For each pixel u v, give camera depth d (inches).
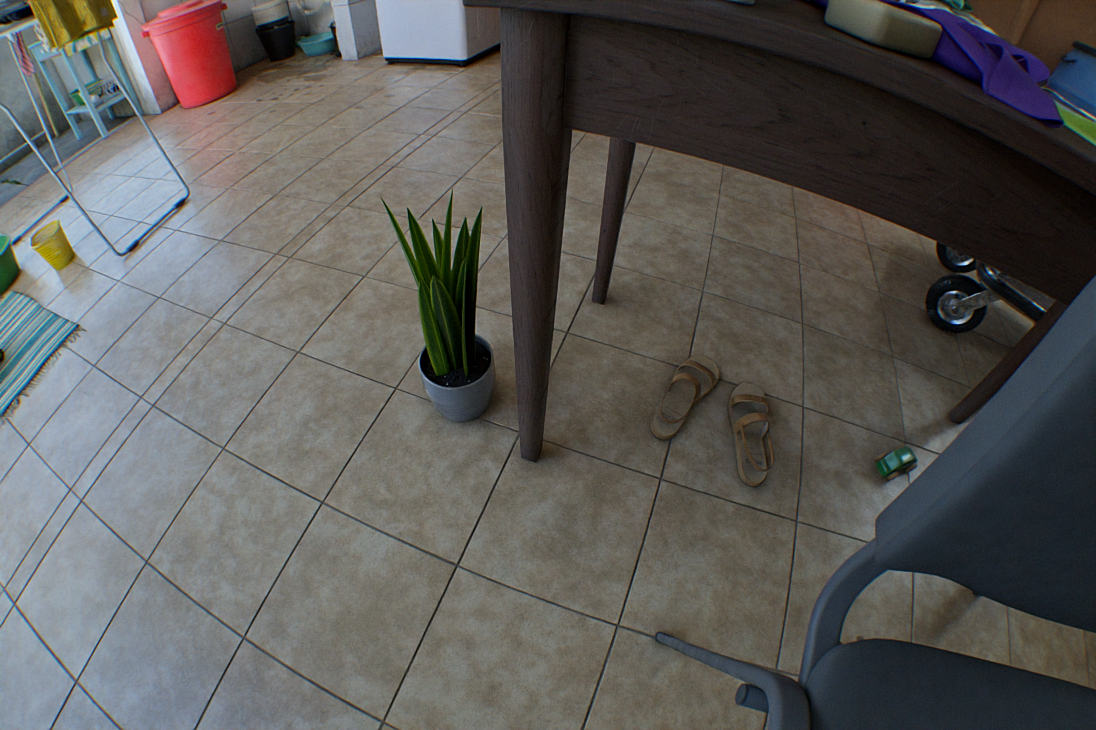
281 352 41.54
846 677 10.52
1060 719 8.82
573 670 26.59
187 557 29.11
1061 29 51.32
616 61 12.59
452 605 28.89
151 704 22.22
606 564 30.93
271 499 32.63
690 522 32.82
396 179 61.18
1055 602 9.15
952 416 38.59
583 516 33.06
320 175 62.70
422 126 72.93
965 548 8.74
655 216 56.61
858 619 27.82
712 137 13.41
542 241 18.78
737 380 40.97
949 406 39.82
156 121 88.37
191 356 41.04
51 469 32.08
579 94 13.89
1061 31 51.58
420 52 94.13
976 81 9.50
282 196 59.32
